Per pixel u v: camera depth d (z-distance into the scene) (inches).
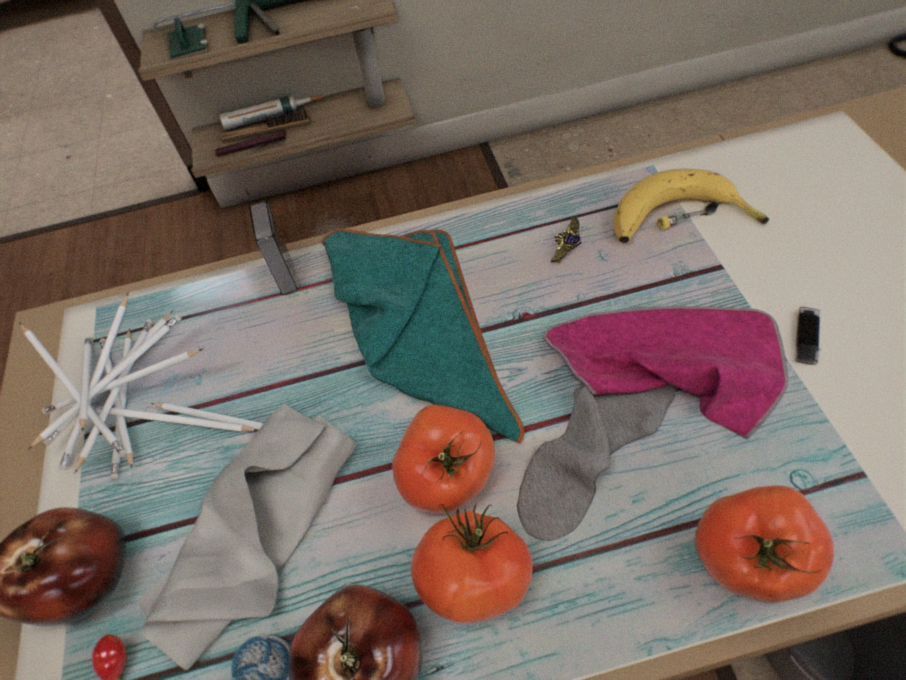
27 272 81.70
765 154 31.23
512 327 26.94
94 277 79.89
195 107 73.63
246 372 27.08
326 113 74.25
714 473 22.45
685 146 32.18
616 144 83.60
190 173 84.48
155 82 74.18
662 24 79.72
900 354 24.34
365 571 21.81
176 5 64.78
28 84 107.82
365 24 62.36
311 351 27.34
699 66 85.35
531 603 20.66
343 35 71.23
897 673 42.22
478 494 22.94
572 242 28.70
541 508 22.25
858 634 47.74
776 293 26.53
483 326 27.13
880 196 28.92
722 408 23.50
